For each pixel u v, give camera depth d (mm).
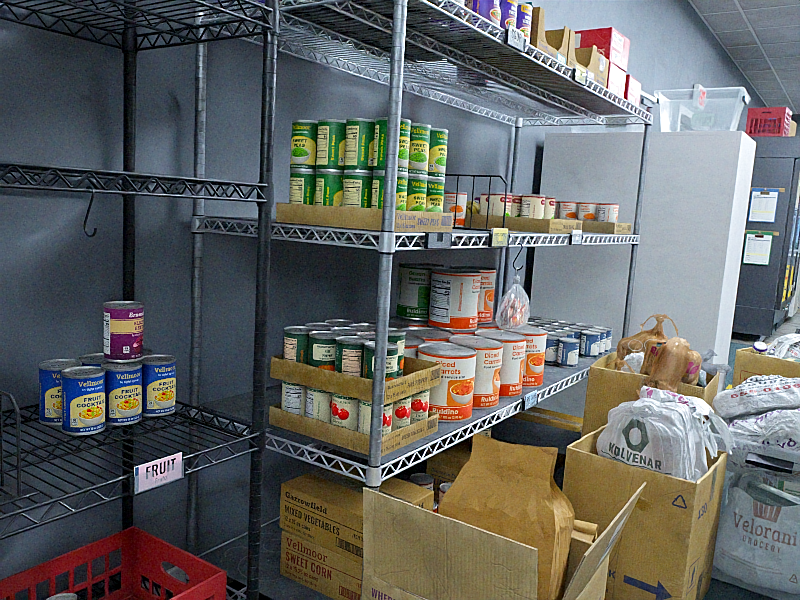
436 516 1226
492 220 2175
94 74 1446
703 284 2966
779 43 6491
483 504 1484
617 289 3181
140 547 1494
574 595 1253
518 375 2016
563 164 3281
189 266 1715
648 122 2732
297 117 1965
